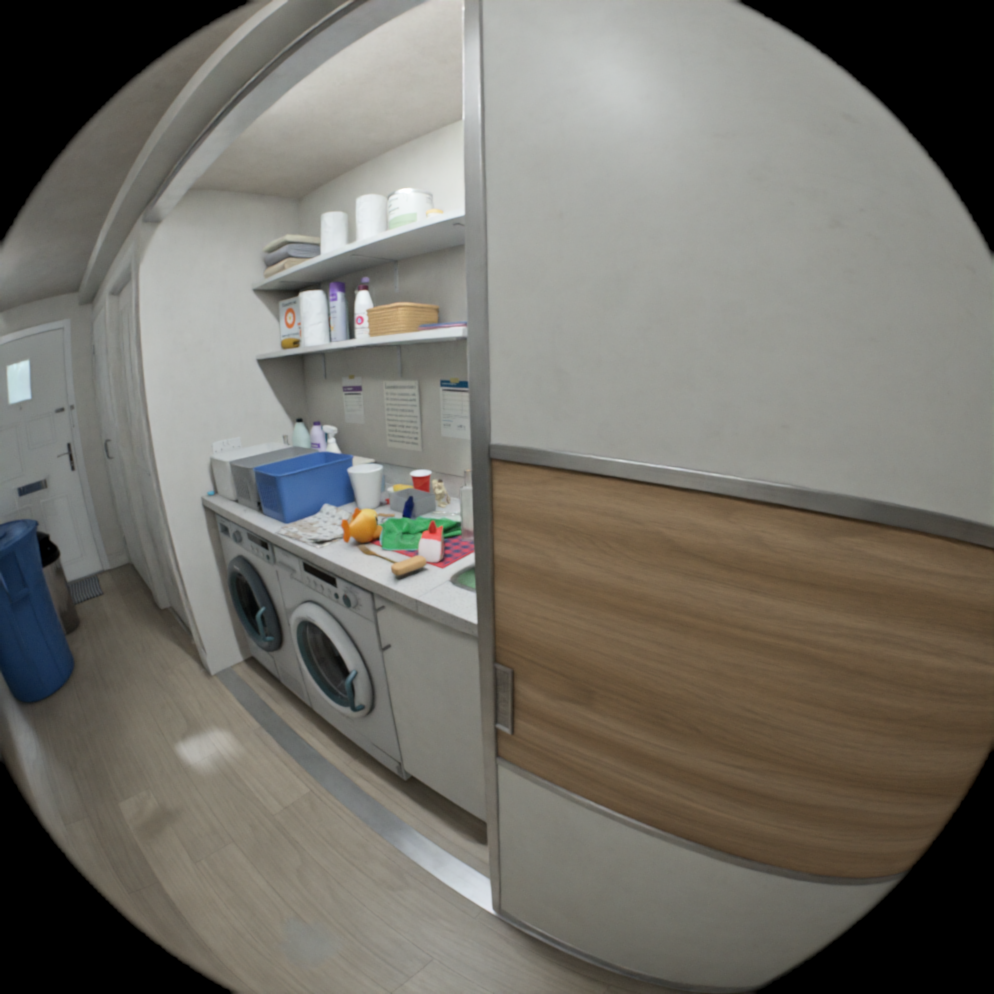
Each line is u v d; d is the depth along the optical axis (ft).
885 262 0.885
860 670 1.201
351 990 2.264
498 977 2.567
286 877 3.448
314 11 1.583
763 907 1.581
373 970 2.552
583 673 1.932
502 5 1.215
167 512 5.708
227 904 2.919
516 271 1.620
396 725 4.468
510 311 1.685
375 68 2.967
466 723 3.693
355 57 2.715
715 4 0.745
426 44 2.657
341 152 4.801
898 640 1.101
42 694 4.950
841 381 1.078
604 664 1.852
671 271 1.294
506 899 3.069
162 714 5.492
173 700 5.833
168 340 5.256
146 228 4.490
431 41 2.615
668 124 1.121
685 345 1.340
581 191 1.377
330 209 5.878
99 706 5.302
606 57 1.125
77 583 9.063
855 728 1.231
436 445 5.772
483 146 1.519
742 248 1.140
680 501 1.488
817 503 1.195
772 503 1.298
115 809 3.592
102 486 9.691
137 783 4.141
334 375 6.709
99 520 9.722
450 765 4.072
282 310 6.413
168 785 4.274
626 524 1.635
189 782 4.414
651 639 1.686
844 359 1.055
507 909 3.136
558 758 2.176
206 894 2.951
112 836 3.156
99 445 9.455
